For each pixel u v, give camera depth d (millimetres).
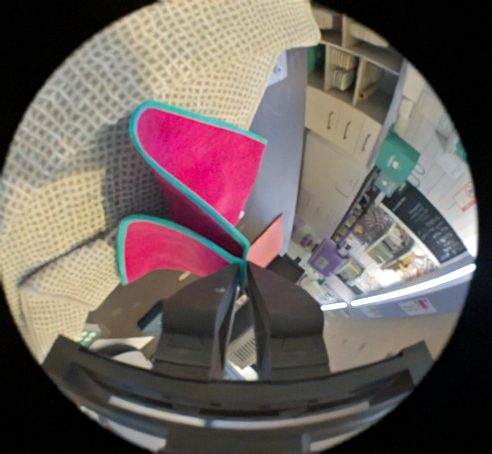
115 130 100
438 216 1644
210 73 115
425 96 866
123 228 127
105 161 109
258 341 95
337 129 1416
